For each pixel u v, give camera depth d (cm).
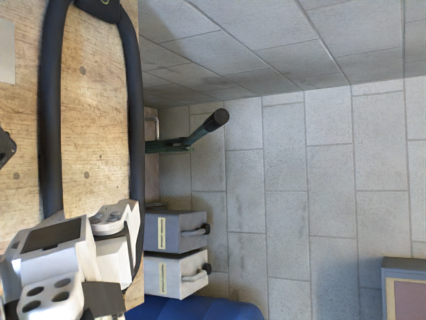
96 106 61.4
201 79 143.8
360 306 156.8
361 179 157.5
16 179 48.3
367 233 156.0
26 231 18.7
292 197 171.0
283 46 108.5
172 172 201.5
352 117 159.5
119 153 65.8
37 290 14.6
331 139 163.4
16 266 15.7
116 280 21.0
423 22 93.3
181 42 103.1
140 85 67.7
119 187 65.5
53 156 50.6
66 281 14.8
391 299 134.1
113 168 64.3
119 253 20.8
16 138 48.5
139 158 67.1
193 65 125.1
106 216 22.8
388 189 152.6
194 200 194.9
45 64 51.0
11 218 47.5
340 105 161.9
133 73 67.1
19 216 48.5
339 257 161.0
